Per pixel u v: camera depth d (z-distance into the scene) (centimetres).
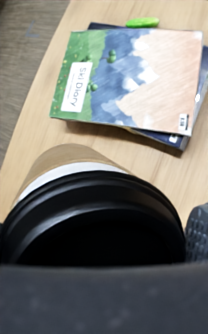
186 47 34.7
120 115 37.4
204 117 37.6
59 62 48.7
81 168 9.2
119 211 7.3
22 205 7.9
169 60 35.5
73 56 41.7
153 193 8.5
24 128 49.9
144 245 8.1
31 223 7.2
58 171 9.5
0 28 168.0
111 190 7.8
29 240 6.9
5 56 160.8
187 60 34.5
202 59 34.9
